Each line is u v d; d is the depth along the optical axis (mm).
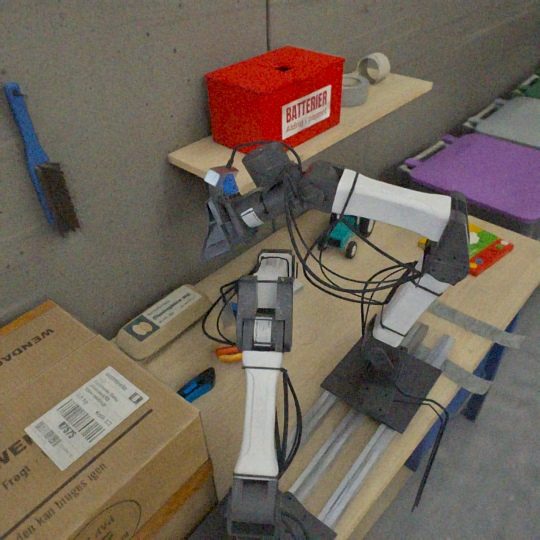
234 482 746
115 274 1173
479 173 1744
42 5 813
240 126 1077
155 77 1028
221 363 1176
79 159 978
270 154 802
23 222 947
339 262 1459
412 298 889
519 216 1576
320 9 1312
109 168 1038
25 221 949
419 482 1815
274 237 1568
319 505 909
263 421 768
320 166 819
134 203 1126
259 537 759
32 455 677
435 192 1762
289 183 793
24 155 895
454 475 1832
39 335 853
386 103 1329
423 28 1749
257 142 868
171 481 735
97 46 909
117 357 809
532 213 1572
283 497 874
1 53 798
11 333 859
